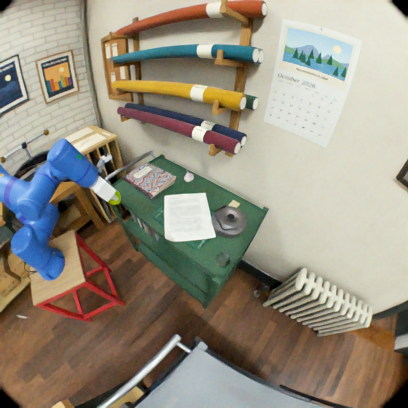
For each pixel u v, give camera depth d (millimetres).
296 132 576
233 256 661
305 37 331
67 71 972
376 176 432
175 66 710
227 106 539
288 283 999
